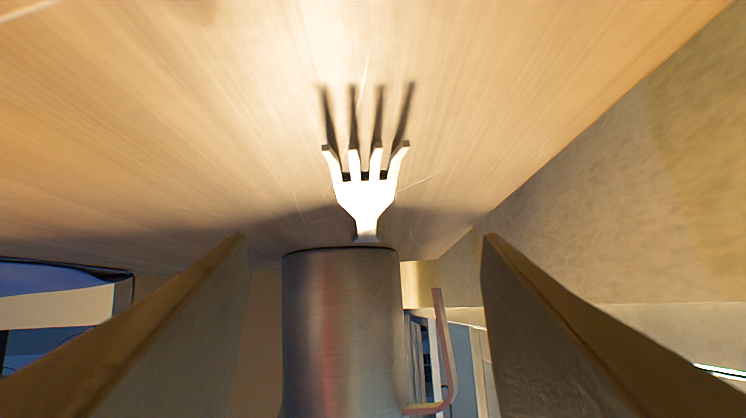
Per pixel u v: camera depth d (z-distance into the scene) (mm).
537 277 74
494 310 87
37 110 96
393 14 71
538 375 68
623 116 141
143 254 309
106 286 1657
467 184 173
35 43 73
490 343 90
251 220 218
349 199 164
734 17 97
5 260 290
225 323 82
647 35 80
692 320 190
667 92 120
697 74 109
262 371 531
